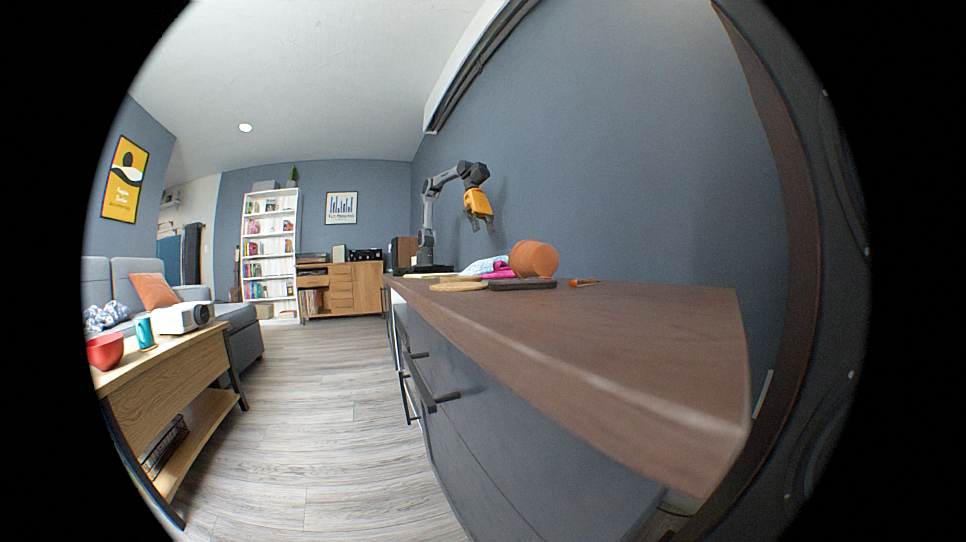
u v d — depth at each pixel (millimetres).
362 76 1225
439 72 1362
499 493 149
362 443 643
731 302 122
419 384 230
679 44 179
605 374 63
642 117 373
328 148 2253
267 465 364
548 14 493
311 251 2555
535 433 109
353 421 767
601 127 496
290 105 1225
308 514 266
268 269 2225
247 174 1896
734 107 147
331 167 2573
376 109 1741
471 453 204
